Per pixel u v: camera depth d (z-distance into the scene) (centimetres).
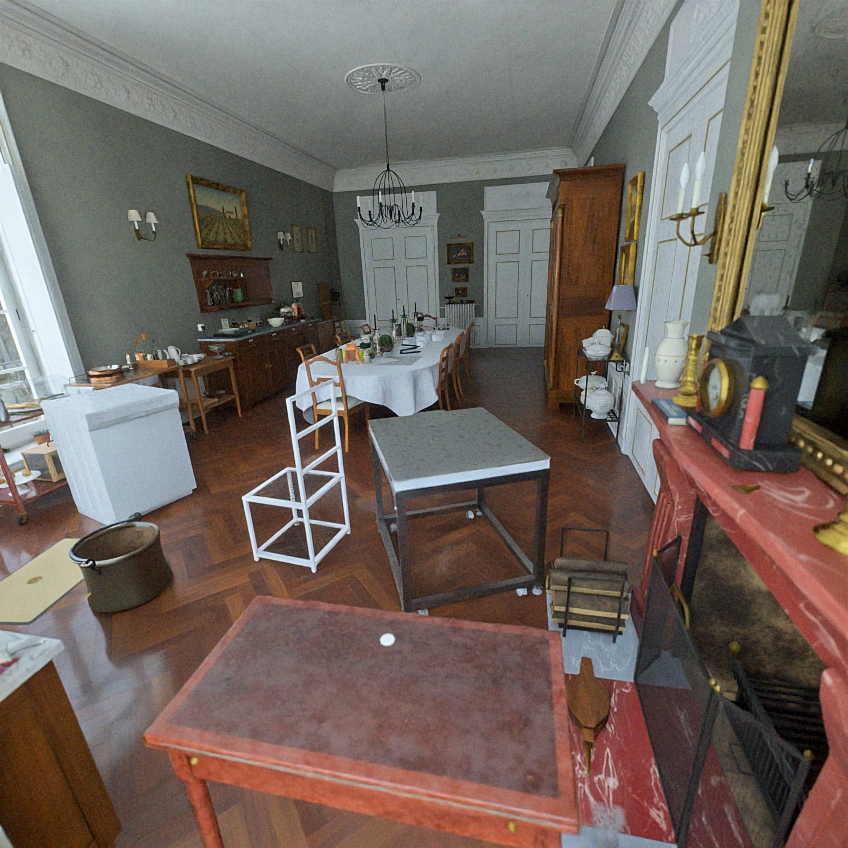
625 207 447.7
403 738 89.1
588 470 377.7
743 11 155.0
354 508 331.9
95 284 433.2
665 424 138.5
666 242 314.7
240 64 453.2
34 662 106.0
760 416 103.6
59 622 231.1
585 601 203.7
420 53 446.0
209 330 592.5
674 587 142.2
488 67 483.0
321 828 140.2
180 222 536.9
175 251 530.7
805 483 98.9
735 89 159.1
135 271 477.2
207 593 248.0
